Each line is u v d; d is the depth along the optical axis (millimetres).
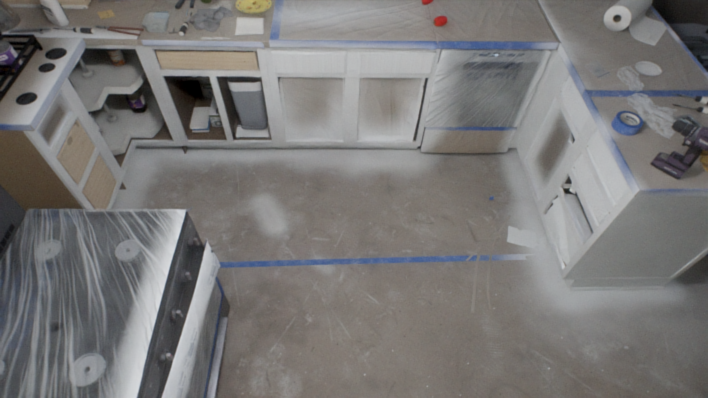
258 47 2384
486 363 2256
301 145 3020
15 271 1522
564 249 2488
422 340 2319
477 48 2421
